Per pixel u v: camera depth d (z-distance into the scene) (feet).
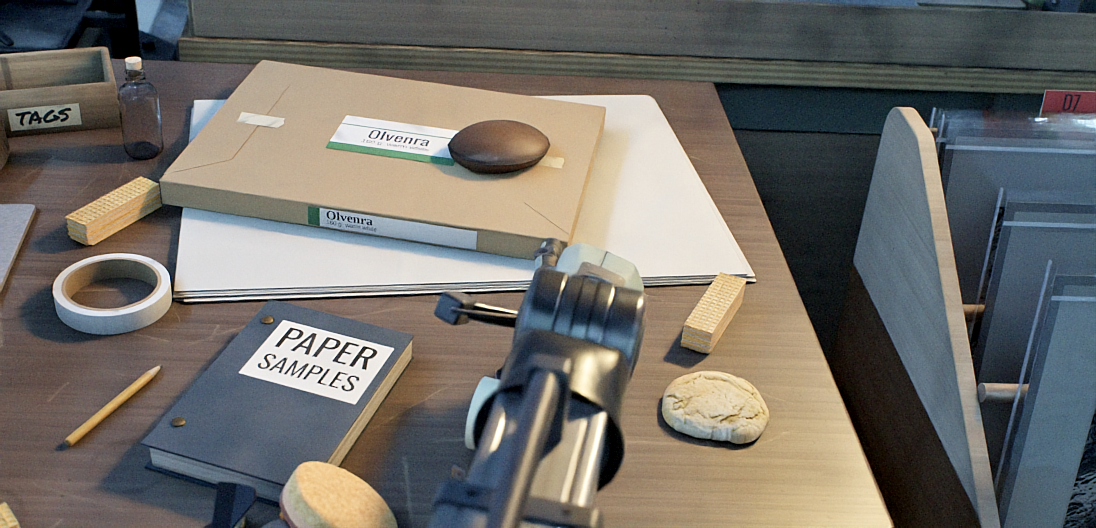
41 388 3.189
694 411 3.182
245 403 3.061
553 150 4.140
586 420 2.138
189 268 3.619
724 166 4.357
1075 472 3.745
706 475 3.062
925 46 5.105
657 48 5.074
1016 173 4.315
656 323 3.570
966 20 5.042
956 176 4.310
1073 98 4.249
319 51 5.023
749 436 3.152
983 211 4.359
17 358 3.282
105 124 4.321
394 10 4.944
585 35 5.031
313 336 3.296
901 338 4.125
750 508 2.976
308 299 3.571
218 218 3.848
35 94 4.181
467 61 5.069
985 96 5.360
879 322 4.324
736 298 3.576
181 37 4.983
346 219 3.792
